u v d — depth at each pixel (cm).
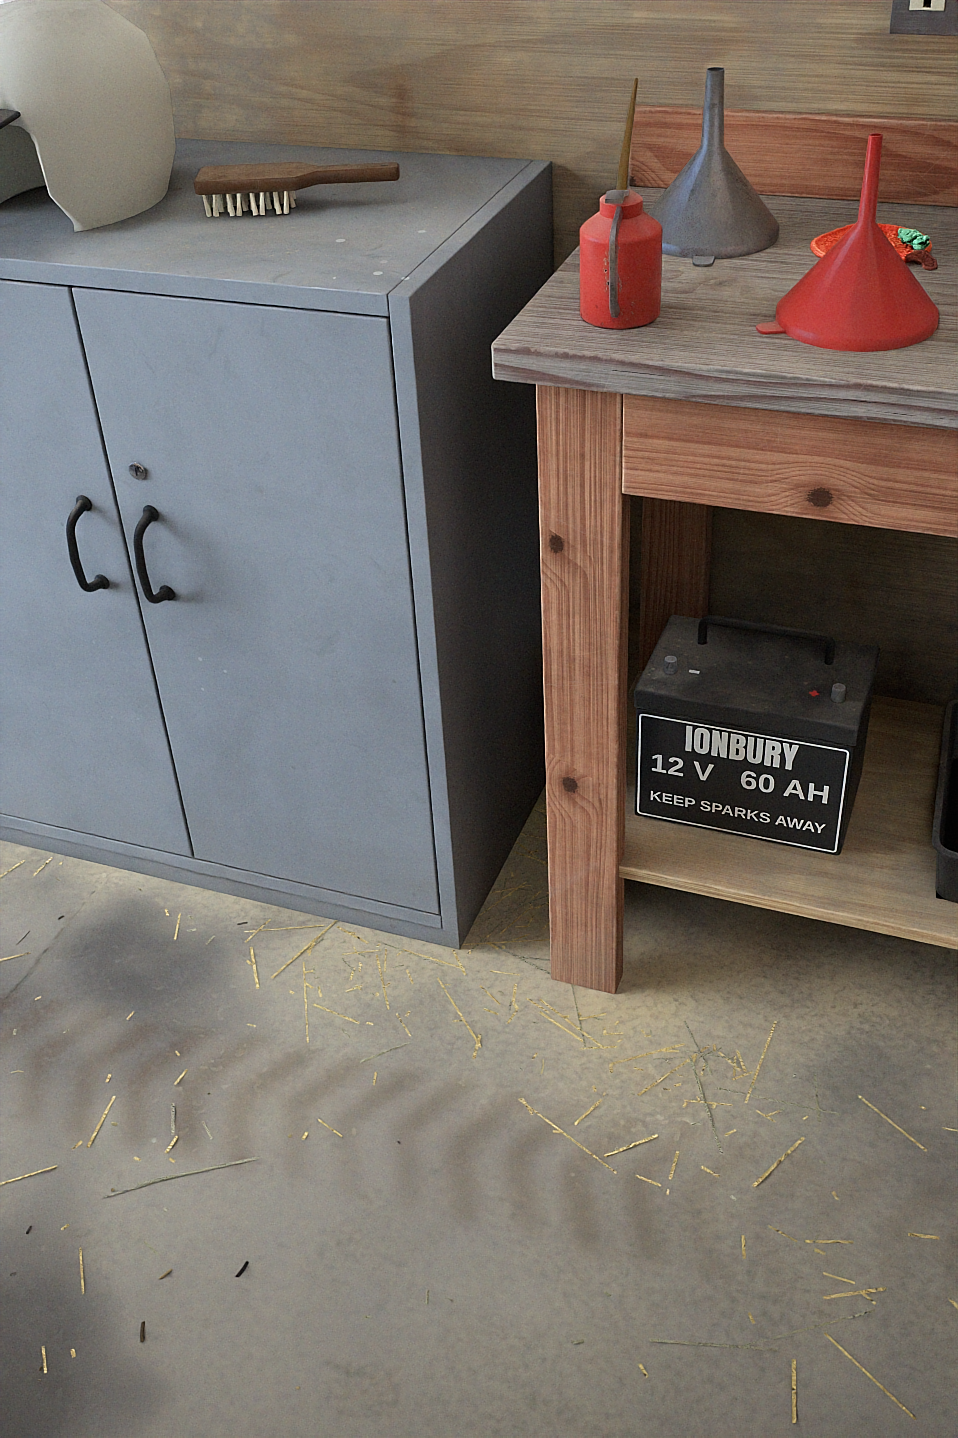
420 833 189.9
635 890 209.3
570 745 171.6
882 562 195.2
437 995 195.3
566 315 145.3
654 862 181.7
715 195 155.0
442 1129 178.0
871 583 197.6
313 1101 182.4
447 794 184.2
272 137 191.0
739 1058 184.3
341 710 182.3
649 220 138.3
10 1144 179.4
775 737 173.6
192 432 165.5
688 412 142.0
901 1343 153.5
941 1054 183.3
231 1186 173.0
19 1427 151.0
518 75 175.3
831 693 172.7
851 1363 152.1
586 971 193.0
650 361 136.0
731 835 184.9
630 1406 149.6
